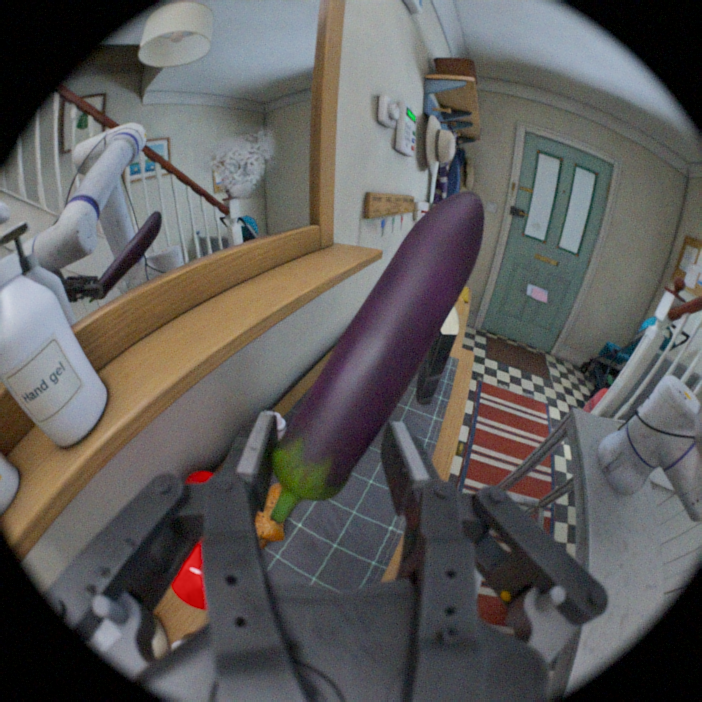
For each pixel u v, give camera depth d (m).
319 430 0.082
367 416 0.087
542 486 1.018
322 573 0.228
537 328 2.062
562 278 1.694
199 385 0.304
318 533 0.275
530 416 1.452
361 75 0.318
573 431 0.511
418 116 0.662
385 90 0.416
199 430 0.319
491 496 0.060
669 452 0.199
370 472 0.361
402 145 0.583
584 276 1.556
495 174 1.521
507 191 1.556
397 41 0.326
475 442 1.308
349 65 0.275
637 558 0.159
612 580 0.154
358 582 0.220
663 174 0.568
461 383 0.537
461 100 0.711
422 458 0.086
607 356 1.582
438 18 0.390
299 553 0.248
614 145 0.763
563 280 1.704
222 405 0.358
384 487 0.340
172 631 0.103
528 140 1.195
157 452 0.246
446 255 0.117
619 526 0.243
